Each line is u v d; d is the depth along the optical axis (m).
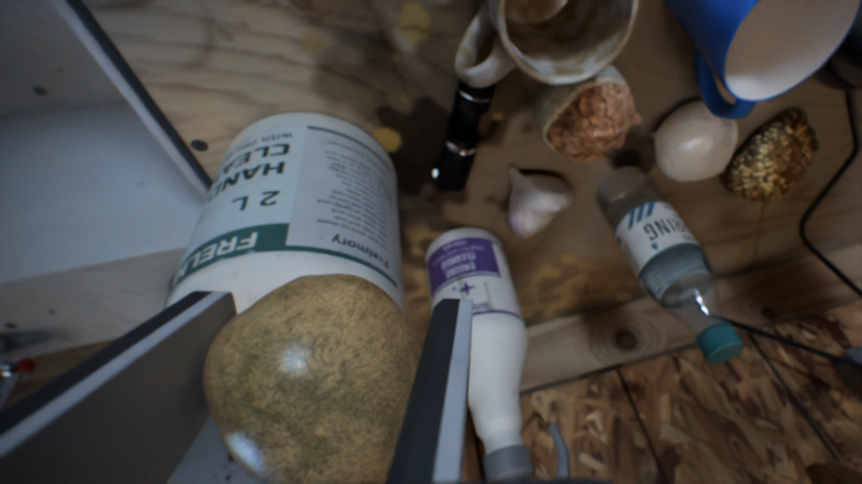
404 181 0.392
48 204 0.456
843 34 0.279
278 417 0.076
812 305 0.642
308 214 0.247
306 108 0.323
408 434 0.061
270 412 0.076
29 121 0.552
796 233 0.649
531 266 0.528
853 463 0.511
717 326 0.338
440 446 0.059
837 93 0.468
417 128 0.360
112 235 0.429
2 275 0.396
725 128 0.389
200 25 0.270
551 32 0.306
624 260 0.574
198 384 0.086
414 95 0.339
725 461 0.513
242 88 0.302
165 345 0.077
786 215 0.608
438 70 0.331
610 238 0.533
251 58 0.291
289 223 0.238
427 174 0.394
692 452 0.520
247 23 0.276
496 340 0.363
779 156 0.462
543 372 0.571
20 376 0.397
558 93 0.312
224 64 0.289
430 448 0.058
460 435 0.061
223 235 0.230
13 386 0.389
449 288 0.396
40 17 0.507
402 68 0.323
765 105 0.451
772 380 0.583
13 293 0.405
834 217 0.648
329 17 0.287
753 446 0.525
